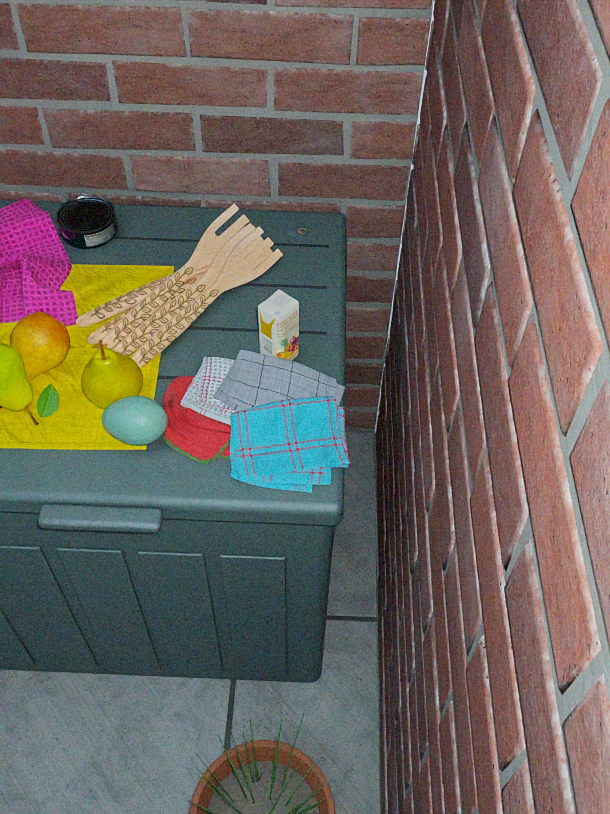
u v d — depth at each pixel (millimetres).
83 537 1015
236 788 1169
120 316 1085
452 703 726
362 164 1233
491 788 553
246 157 1230
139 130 1197
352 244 1352
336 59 1101
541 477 464
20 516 980
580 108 426
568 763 405
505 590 535
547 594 444
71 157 1239
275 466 949
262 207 1299
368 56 1096
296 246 1209
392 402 1389
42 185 1281
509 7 600
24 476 943
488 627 584
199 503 928
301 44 1086
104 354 946
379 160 1226
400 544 1171
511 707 513
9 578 1103
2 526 1001
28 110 1180
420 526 962
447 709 733
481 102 698
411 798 952
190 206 1304
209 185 1269
